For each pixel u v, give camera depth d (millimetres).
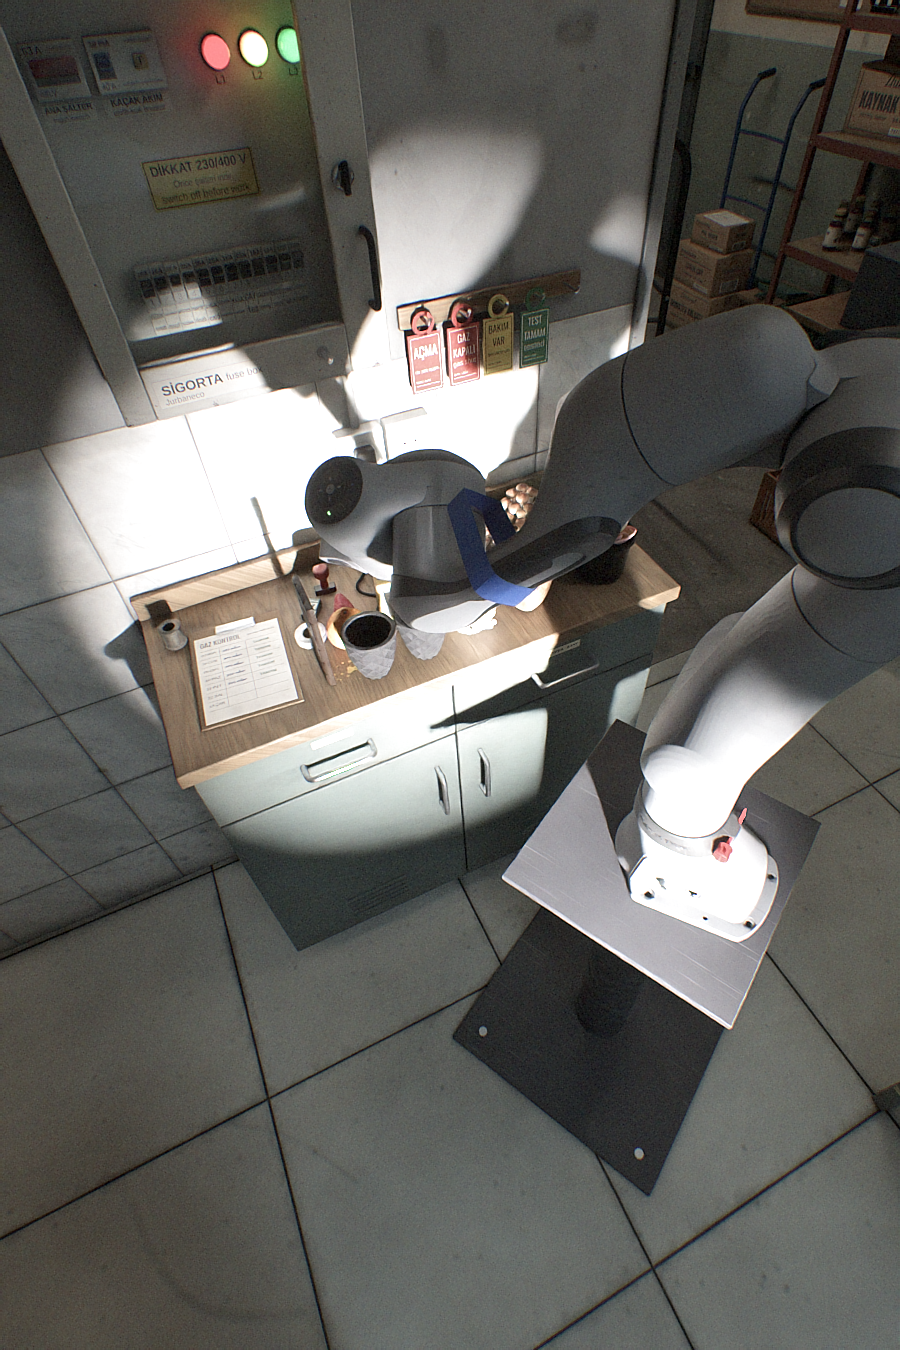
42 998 1675
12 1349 1262
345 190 821
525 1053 1553
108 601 1216
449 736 1293
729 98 3734
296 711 1104
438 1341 1254
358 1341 1258
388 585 1146
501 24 903
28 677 1249
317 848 1353
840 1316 1260
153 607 1244
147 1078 1553
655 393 477
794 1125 1456
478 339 1156
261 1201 1398
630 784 1062
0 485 1011
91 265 775
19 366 923
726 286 3746
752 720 630
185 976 1700
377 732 1186
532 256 1134
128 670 1335
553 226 1115
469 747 1347
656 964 883
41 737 1351
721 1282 1296
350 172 821
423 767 1324
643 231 1190
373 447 1207
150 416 912
